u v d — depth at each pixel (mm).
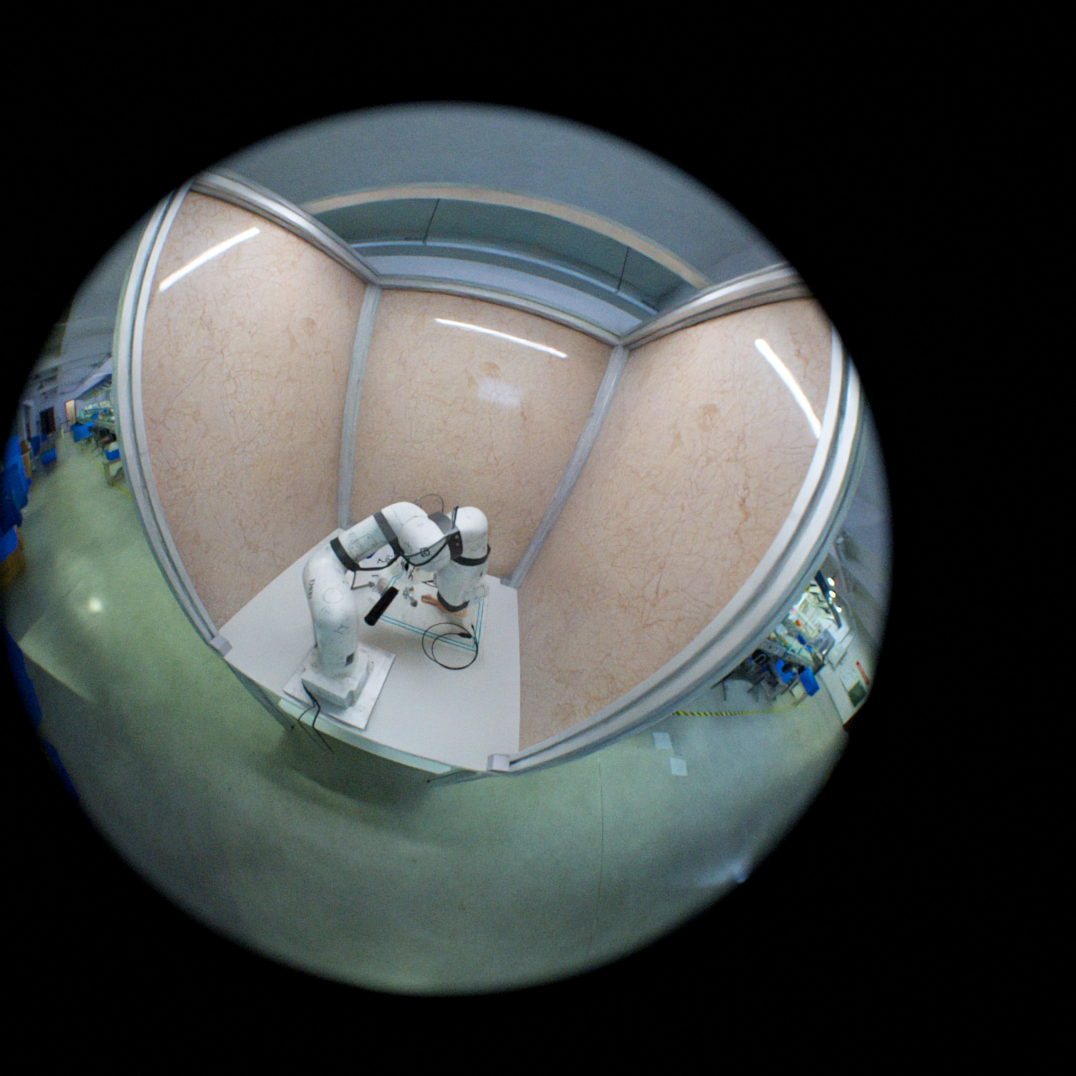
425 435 775
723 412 183
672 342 278
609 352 507
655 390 350
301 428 585
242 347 298
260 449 476
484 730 488
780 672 1345
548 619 607
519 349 574
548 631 581
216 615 469
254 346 322
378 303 553
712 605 179
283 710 807
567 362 560
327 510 887
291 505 670
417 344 619
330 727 832
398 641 644
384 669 547
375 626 665
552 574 683
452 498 876
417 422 756
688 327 220
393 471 867
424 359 642
